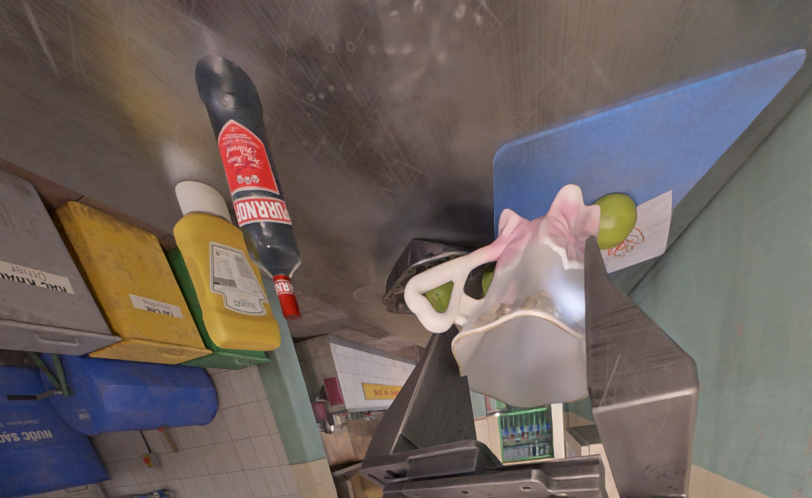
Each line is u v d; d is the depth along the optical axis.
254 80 0.216
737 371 0.468
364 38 0.203
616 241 0.421
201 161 0.270
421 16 0.197
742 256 0.439
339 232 0.398
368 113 0.252
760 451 0.432
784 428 0.387
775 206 0.375
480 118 0.273
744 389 0.456
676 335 0.657
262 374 2.048
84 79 0.200
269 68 0.211
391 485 0.115
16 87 0.199
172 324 1.443
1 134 0.224
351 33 0.199
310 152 0.278
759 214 0.402
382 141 0.279
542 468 0.081
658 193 0.422
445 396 0.137
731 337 0.476
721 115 0.309
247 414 2.242
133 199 0.297
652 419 0.069
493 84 0.246
